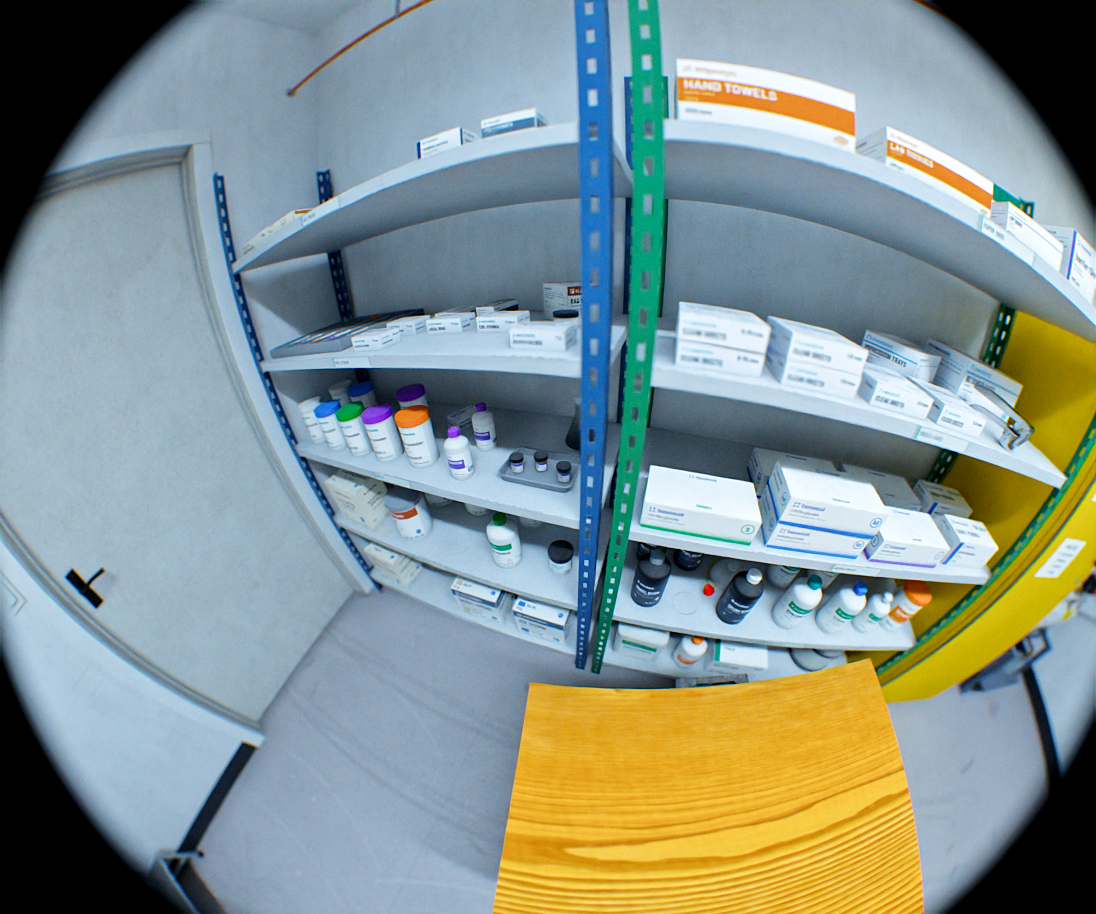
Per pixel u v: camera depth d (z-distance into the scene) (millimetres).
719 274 680
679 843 264
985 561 368
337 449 916
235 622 801
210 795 390
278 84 373
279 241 473
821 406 377
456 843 605
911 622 672
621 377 915
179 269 458
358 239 802
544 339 502
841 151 183
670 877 218
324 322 1030
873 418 350
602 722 451
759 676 962
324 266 943
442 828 645
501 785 806
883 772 245
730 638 771
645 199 627
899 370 423
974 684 563
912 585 589
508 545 930
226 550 793
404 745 892
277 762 686
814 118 181
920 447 674
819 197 320
